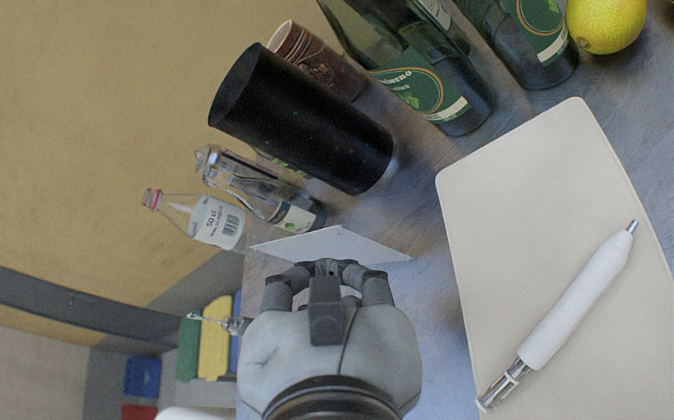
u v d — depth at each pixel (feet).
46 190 2.878
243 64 1.259
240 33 1.819
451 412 0.922
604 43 0.792
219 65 1.993
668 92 0.732
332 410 0.378
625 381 0.631
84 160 2.588
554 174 0.925
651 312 0.640
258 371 0.516
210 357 4.925
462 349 0.973
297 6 1.707
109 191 2.995
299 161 1.292
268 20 1.766
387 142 1.417
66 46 1.668
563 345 0.767
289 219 1.520
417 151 1.364
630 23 0.718
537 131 1.002
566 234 0.852
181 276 4.832
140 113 2.245
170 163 2.741
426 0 1.127
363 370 0.475
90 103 2.091
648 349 0.618
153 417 9.476
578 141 0.895
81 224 3.473
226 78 1.274
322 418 0.368
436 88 1.017
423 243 1.203
